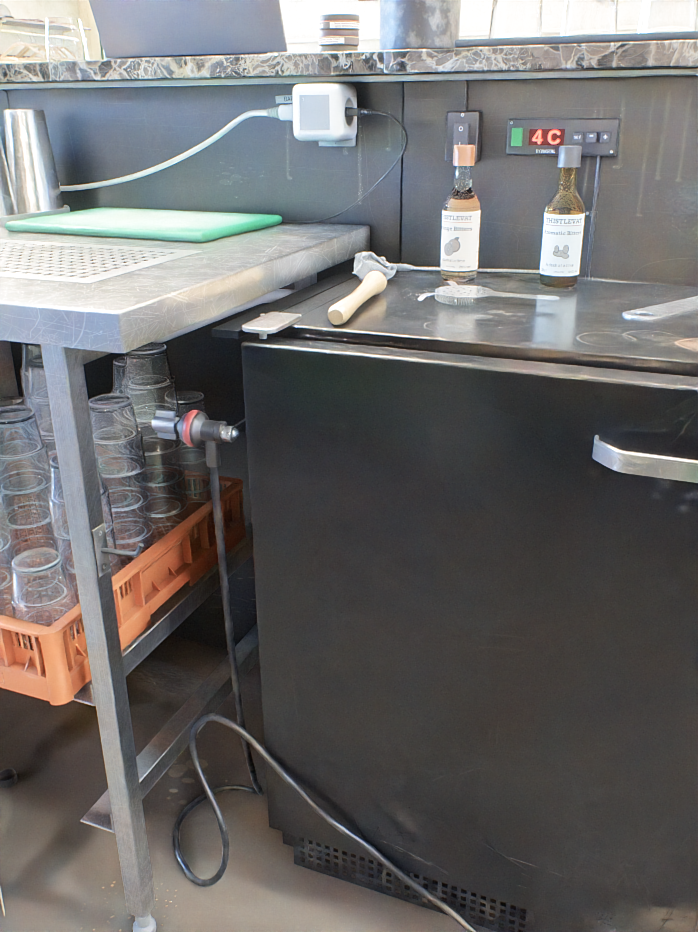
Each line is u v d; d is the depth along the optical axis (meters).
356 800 1.182
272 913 1.256
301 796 1.198
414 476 0.957
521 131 1.219
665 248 1.231
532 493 0.911
